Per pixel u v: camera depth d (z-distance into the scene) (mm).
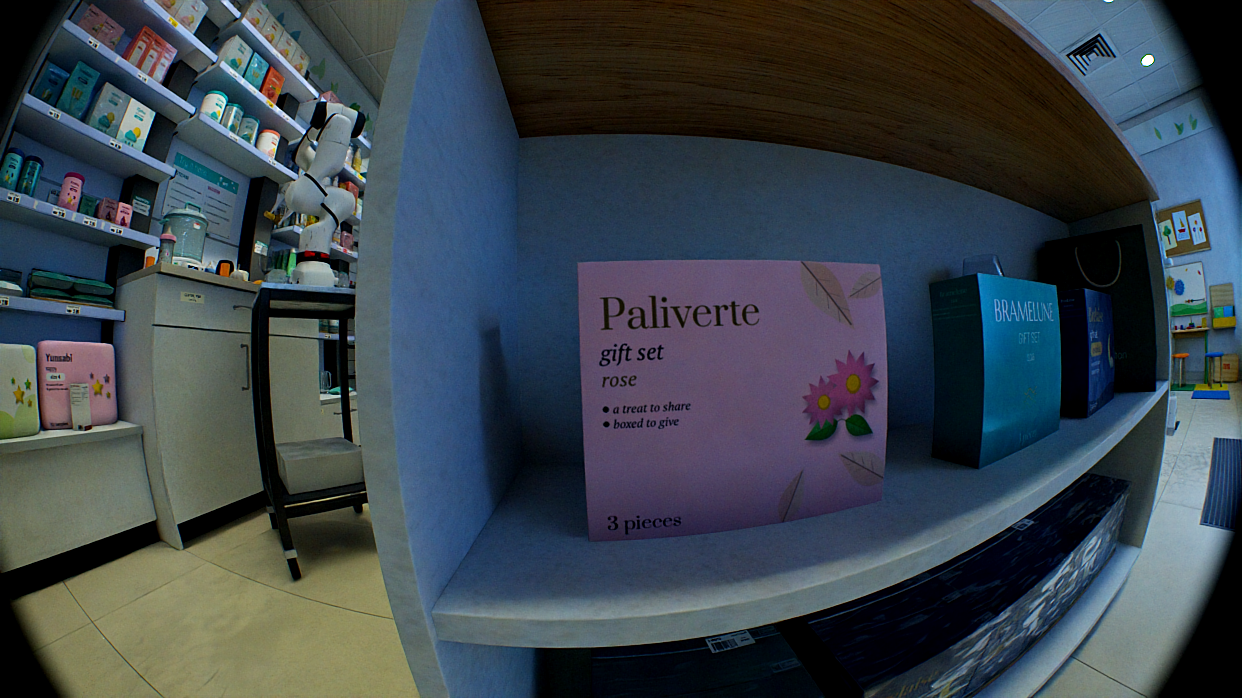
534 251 414
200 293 832
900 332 430
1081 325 251
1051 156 280
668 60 292
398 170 140
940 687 209
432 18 145
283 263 1629
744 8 220
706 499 220
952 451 260
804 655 324
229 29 833
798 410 223
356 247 2604
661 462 221
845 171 435
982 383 230
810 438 222
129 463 535
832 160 435
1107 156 199
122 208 557
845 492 222
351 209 1094
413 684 470
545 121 388
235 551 738
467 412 229
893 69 252
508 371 355
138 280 630
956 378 261
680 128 411
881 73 263
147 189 710
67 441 290
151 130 644
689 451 221
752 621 144
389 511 135
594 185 420
